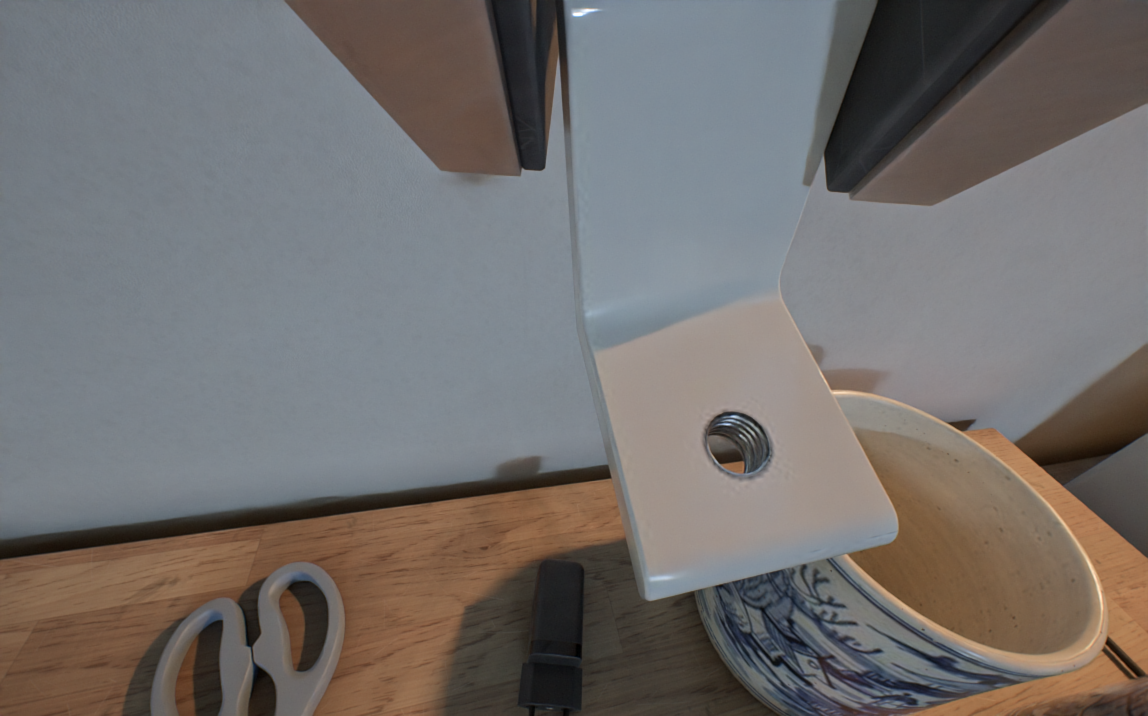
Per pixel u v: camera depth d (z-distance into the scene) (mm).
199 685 236
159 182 171
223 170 173
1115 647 319
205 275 198
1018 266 337
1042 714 237
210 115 160
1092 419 617
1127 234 342
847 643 197
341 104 167
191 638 248
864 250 286
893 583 307
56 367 211
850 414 281
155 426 248
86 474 260
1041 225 311
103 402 230
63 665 235
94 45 142
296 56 155
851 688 212
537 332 268
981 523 252
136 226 179
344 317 229
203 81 154
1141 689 202
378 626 269
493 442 331
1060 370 482
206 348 223
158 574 273
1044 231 316
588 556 321
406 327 243
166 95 154
